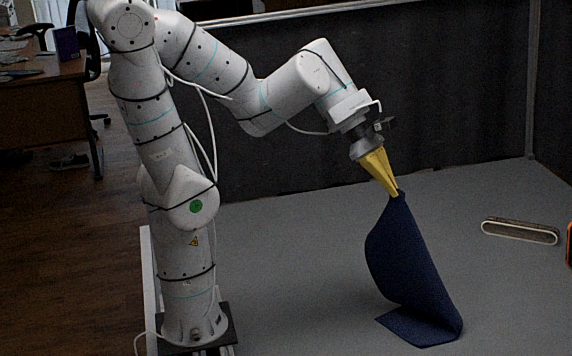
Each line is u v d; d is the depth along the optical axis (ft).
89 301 12.459
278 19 7.764
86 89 23.513
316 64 5.483
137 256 13.670
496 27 8.318
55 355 11.206
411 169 8.769
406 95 8.403
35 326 11.946
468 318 6.178
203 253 5.823
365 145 5.668
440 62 8.383
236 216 8.218
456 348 5.847
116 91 5.010
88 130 16.483
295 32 7.977
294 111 5.555
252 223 8.036
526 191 8.110
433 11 8.134
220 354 5.911
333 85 5.620
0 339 11.713
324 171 8.582
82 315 12.103
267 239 7.690
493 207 7.854
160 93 5.035
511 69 8.589
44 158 18.512
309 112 8.293
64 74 15.841
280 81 5.442
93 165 17.804
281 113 5.554
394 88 8.368
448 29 8.254
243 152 8.347
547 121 8.490
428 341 5.903
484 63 8.437
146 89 4.985
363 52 8.171
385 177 5.715
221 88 5.385
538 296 6.363
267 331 6.275
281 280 6.966
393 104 8.436
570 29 7.792
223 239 7.777
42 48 19.821
